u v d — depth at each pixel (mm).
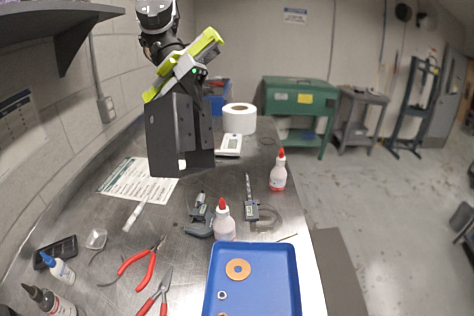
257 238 402
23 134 294
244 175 590
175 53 265
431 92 1874
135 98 926
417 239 1143
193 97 292
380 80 2178
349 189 1805
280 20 1897
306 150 2485
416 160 2232
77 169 531
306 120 2610
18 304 135
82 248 335
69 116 481
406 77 2080
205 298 263
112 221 420
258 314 256
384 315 711
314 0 1710
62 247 305
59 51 369
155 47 264
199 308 266
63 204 428
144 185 548
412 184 1779
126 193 513
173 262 345
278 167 501
